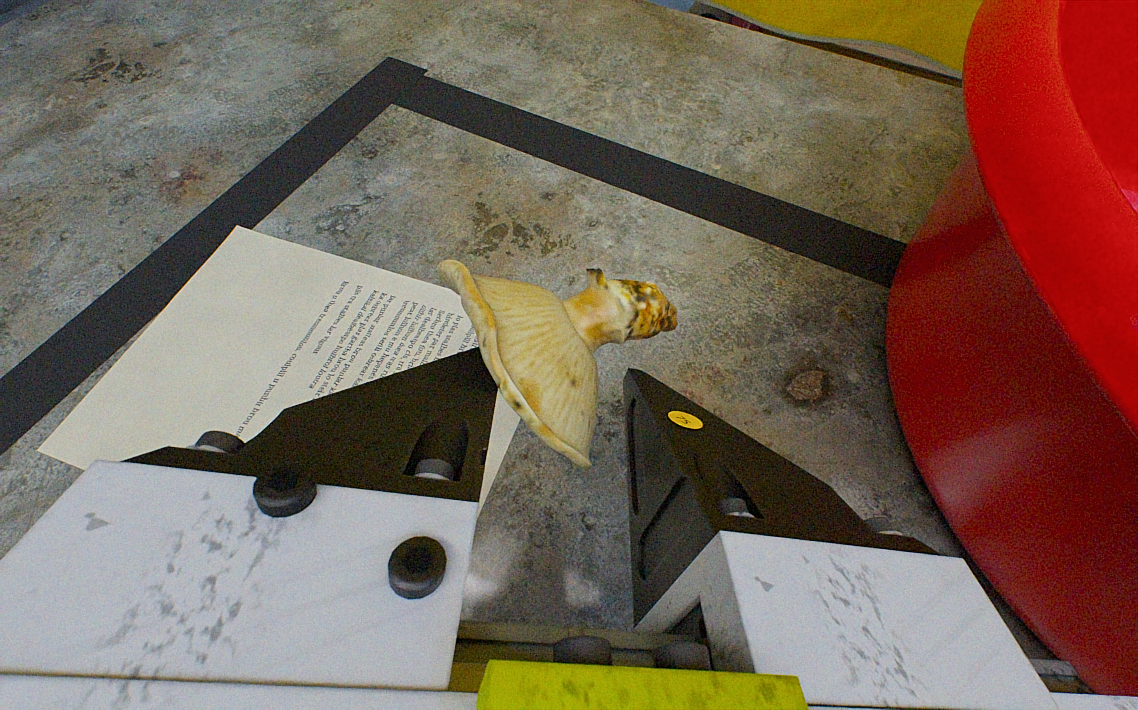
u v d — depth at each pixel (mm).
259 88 343
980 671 59
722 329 250
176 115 329
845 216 288
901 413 206
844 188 299
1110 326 94
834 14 356
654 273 267
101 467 51
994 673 60
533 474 214
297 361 240
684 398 114
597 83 347
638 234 280
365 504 55
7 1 1333
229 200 291
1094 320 96
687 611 72
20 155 309
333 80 348
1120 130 259
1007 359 143
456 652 60
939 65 357
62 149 312
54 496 209
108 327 249
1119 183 281
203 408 228
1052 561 146
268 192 294
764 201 293
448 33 376
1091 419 120
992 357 149
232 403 229
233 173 302
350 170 304
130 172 302
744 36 376
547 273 267
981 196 159
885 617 62
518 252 274
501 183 299
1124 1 200
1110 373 93
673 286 263
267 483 51
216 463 57
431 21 384
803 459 218
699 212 288
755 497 78
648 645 66
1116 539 123
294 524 51
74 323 250
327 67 355
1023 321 135
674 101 338
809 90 345
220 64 356
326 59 359
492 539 201
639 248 275
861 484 213
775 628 57
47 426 224
